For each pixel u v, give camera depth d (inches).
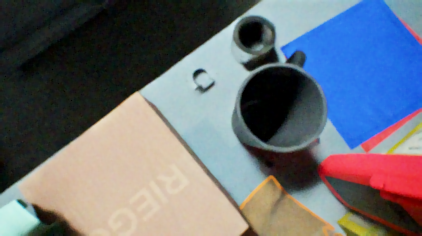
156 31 42.54
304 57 8.21
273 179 11.28
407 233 7.81
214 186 8.74
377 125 12.00
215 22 42.69
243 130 7.51
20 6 37.75
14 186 11.84
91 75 41.23
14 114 40.18
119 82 40.92
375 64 12.61
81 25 42.98
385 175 6.77
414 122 12.12
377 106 12.19
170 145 9.03
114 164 8.94
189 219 8.55
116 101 40.33
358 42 12.82
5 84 41.15
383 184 6.65
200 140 12.12
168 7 43.37
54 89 40.87
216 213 8.57
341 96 12.32
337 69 12.56
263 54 11.43
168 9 43.30
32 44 38.16
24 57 38.25
